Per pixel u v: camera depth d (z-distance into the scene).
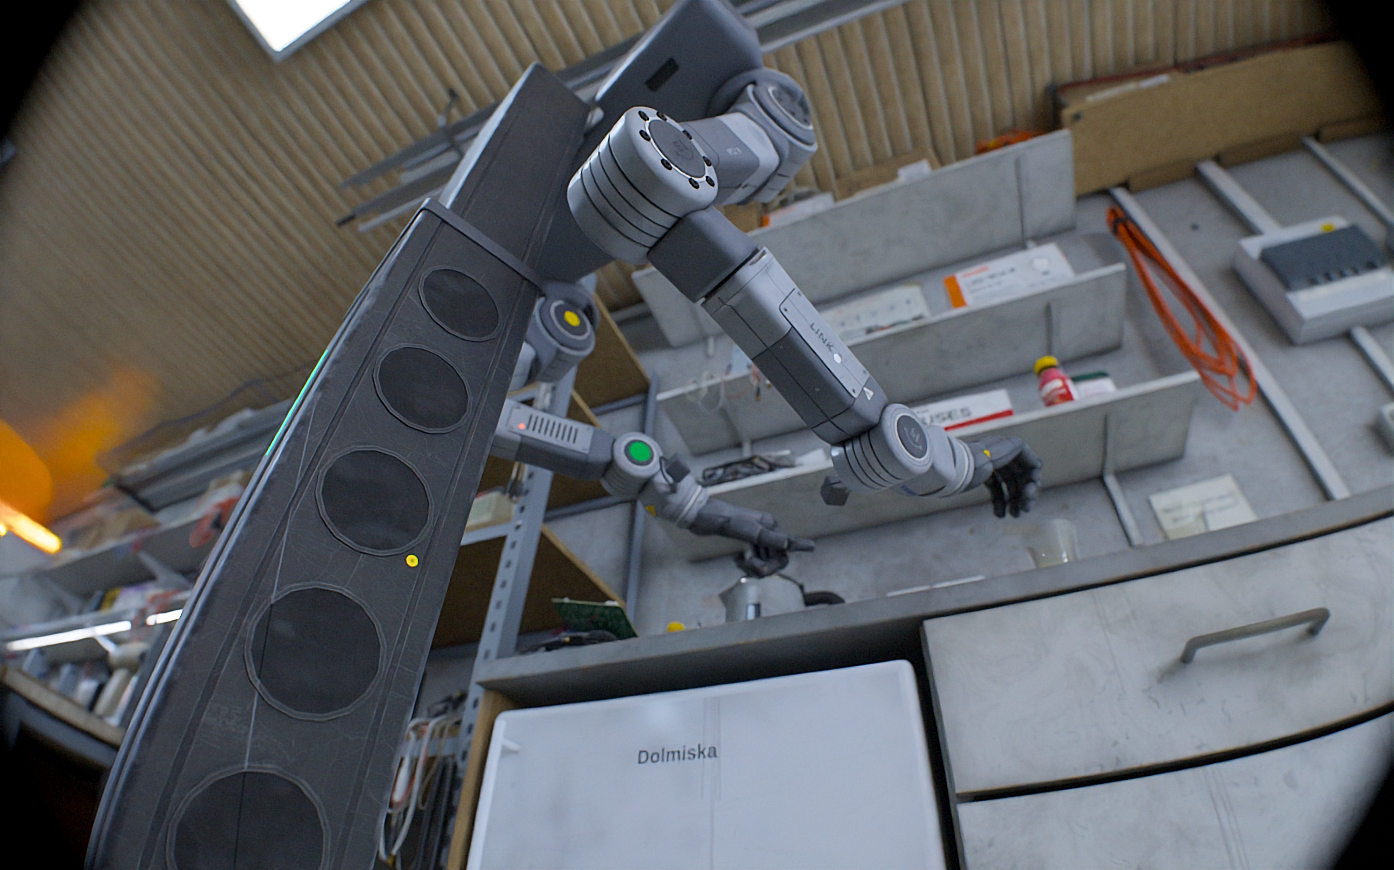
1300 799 0.417
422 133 1.733
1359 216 1.266
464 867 0.680
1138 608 0.561
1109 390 1.117
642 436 0.823
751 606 1.017
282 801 0.253
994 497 0.723
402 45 1.557
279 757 0.261
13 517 2.646
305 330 2.259
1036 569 0.620
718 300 0.527
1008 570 1.135
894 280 1.737
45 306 2.165
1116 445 1.102
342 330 0.434
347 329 0.422
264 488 0.312
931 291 1.661
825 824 0.565
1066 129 1.503
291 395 2.509
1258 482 1.040
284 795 0.255
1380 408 0.978
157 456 2.575
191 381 2.454
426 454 0.390
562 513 1.656
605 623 0.862
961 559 1.183
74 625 1.933
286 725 0.269
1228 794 0.445
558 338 0.921
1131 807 0.470
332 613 0.307
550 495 1.633
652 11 1.508
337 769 0.276
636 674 0.763
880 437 0.543
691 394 1.454
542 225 0.615
